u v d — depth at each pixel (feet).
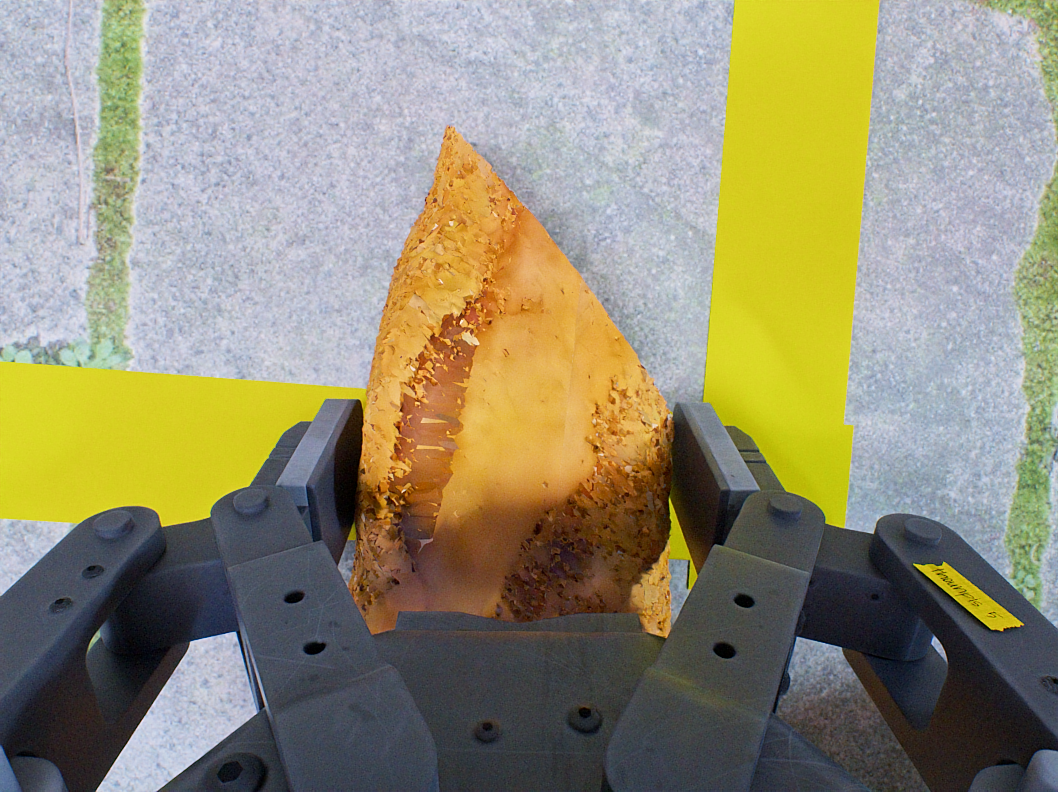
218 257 0.535
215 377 0.537
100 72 0.524
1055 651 0.269
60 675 0.272
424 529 0.420
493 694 0.252
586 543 0.430
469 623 0.289
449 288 0.421
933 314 0.576
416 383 0.407
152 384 0.534
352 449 0.464
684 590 0.569
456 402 0.416
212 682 0.545
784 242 0.564
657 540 0.454
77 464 0.532
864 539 0.360
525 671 0.262
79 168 0.526
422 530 0.420
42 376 0.528
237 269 0.536
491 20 0.543
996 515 0.585
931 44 0.568
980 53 0.571
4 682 0.250
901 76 0.567
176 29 0.527
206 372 0.537
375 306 0.544
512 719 0.242
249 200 0.535
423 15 0.539
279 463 0.423
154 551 0.334
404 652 0.270
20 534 0.531
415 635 0.278
